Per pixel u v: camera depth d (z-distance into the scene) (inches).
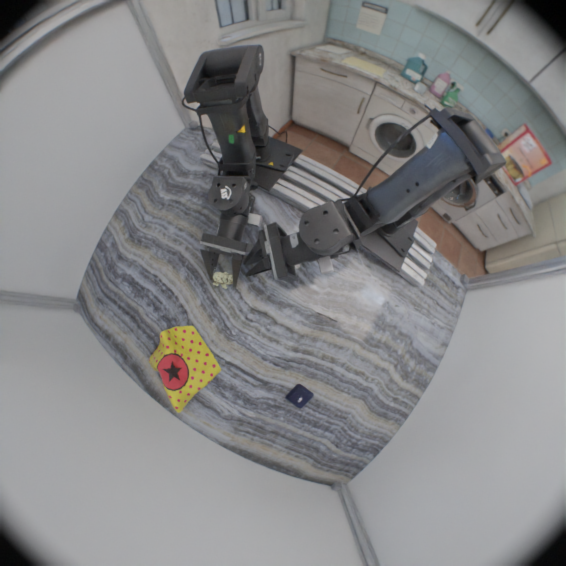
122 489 5.19
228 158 12.49
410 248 19.91
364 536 6.88
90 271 21.01
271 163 20.14
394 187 9.13
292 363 20.15
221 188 12.33
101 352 18.73
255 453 18.83
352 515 10.87
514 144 14.28
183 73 15.85
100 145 12.48
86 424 8.12
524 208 22.41
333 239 10.01
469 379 13.52
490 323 14.07
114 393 14.93
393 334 20.48
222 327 20.48
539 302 6.85
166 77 11.84
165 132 20.95
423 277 19.65
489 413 8.05
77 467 3.79
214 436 19.03
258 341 20.36
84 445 6.04
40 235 9.99
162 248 21.34
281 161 20.19
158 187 22.27
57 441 3.99
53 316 13.95
